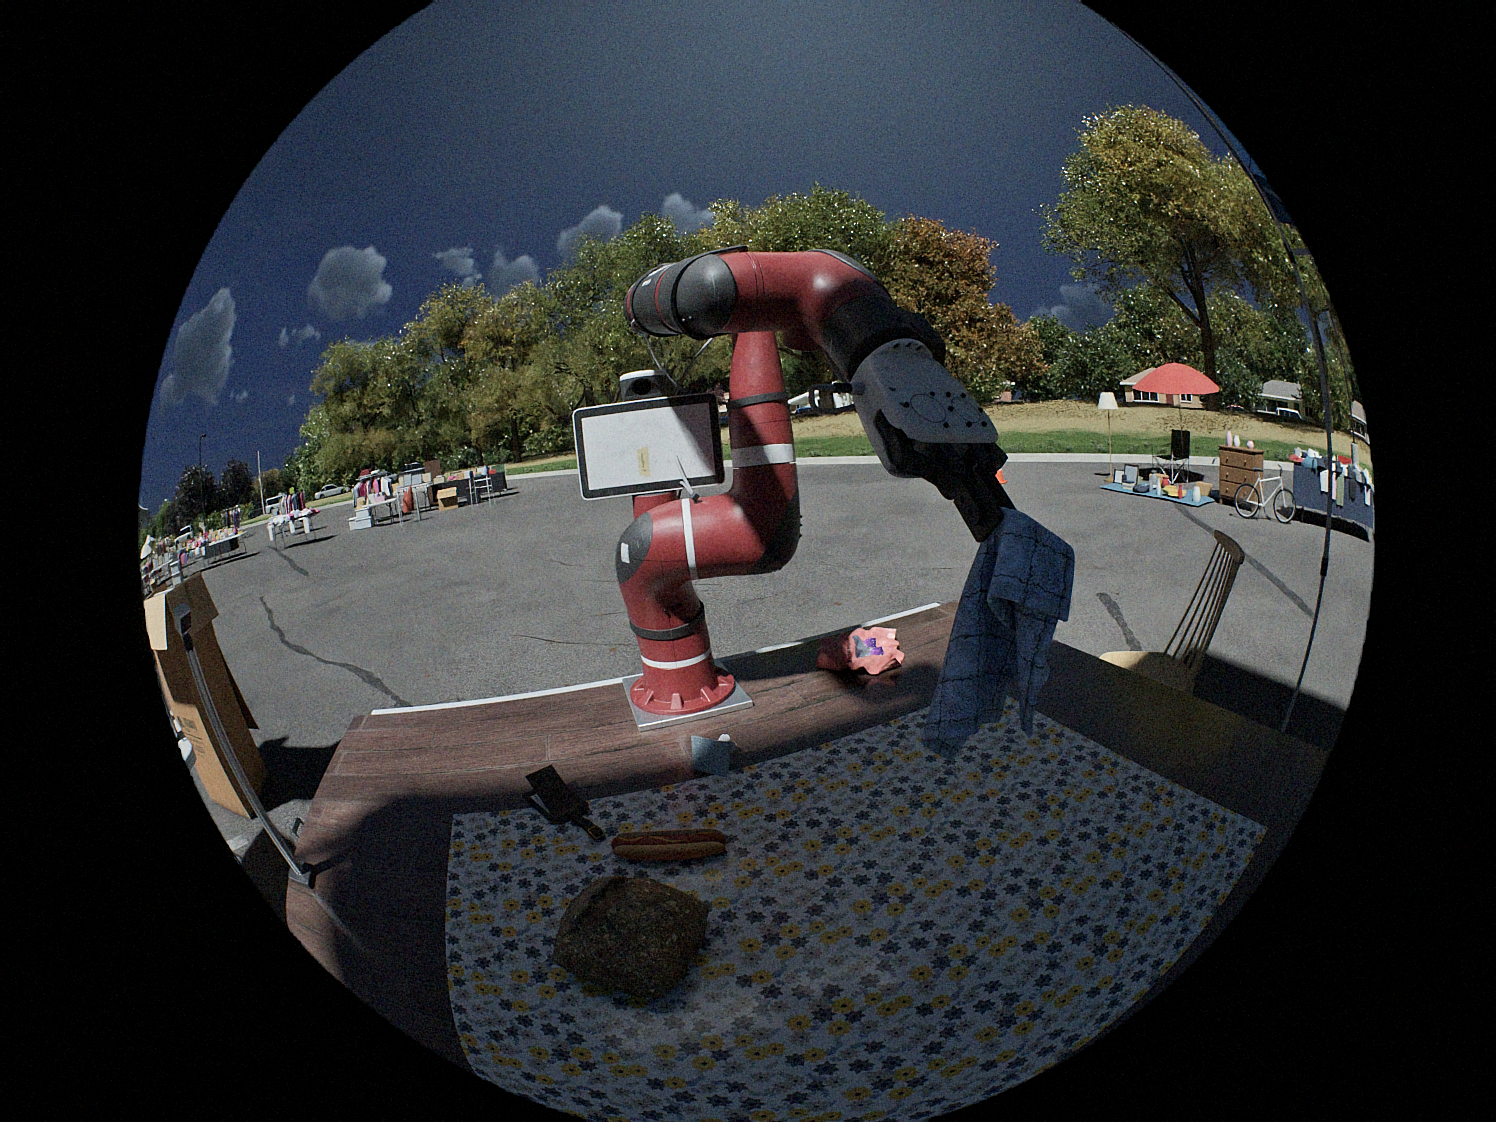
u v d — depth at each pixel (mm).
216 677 1265
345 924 308
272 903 519
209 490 31424
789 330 522
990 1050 208
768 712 975
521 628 4001
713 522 869
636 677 1129
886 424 412
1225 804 395
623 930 386
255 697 2319
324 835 485
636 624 976
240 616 4264
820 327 491
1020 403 24252
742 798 724
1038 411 20302
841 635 1224
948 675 368
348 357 31915
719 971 400
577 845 614
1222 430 12330
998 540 365
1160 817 456
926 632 1251
